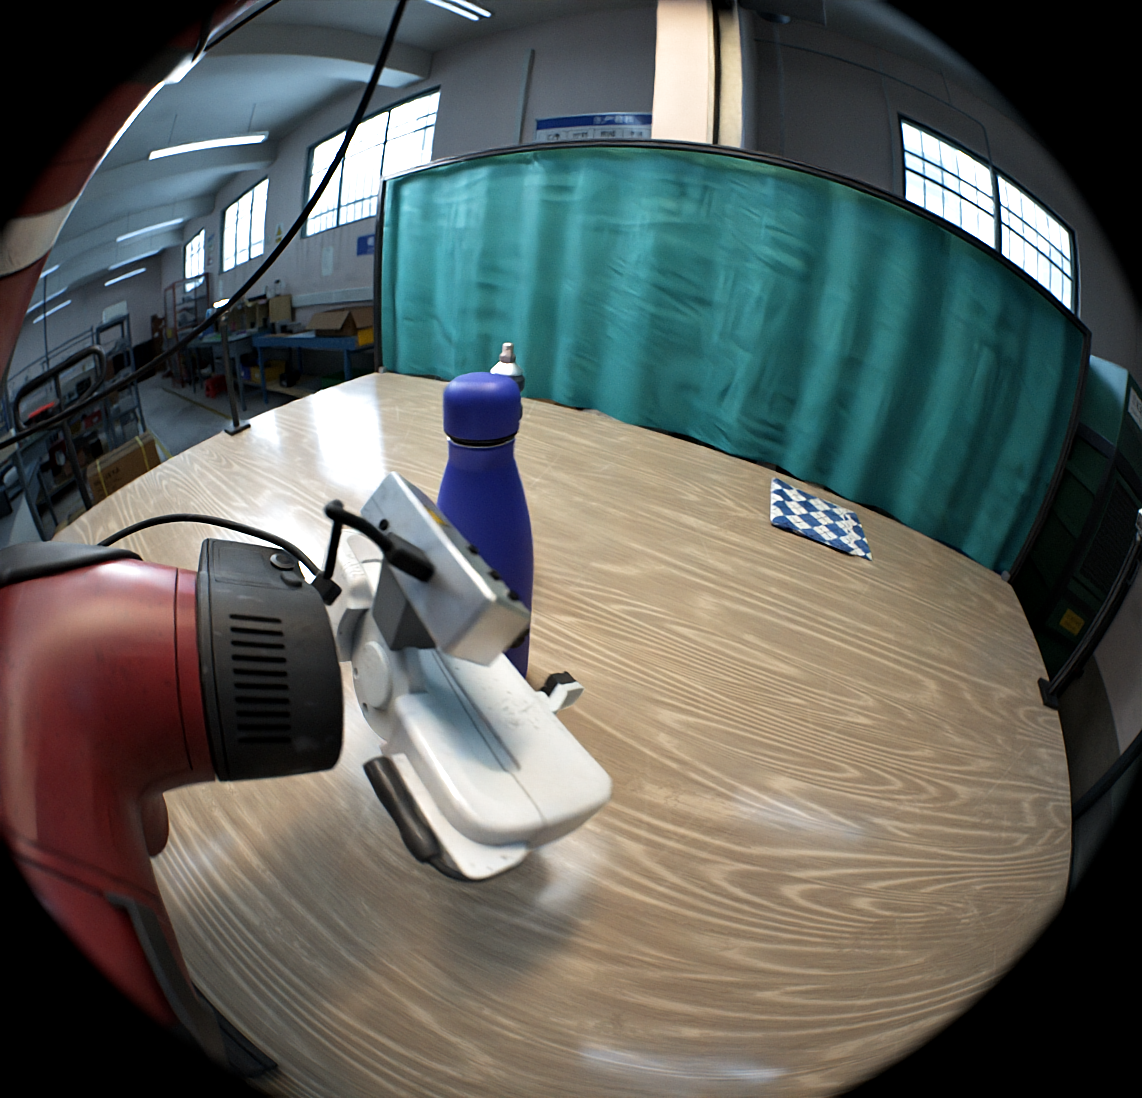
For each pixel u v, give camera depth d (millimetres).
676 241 683
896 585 519
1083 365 221
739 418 809
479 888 213
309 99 1720
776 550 571
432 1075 68
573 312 872
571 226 767
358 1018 100
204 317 4764
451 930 182
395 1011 115
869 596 495
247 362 4124
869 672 382
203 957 86
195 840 174
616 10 891
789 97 965
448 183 820
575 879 225
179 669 85
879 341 576
